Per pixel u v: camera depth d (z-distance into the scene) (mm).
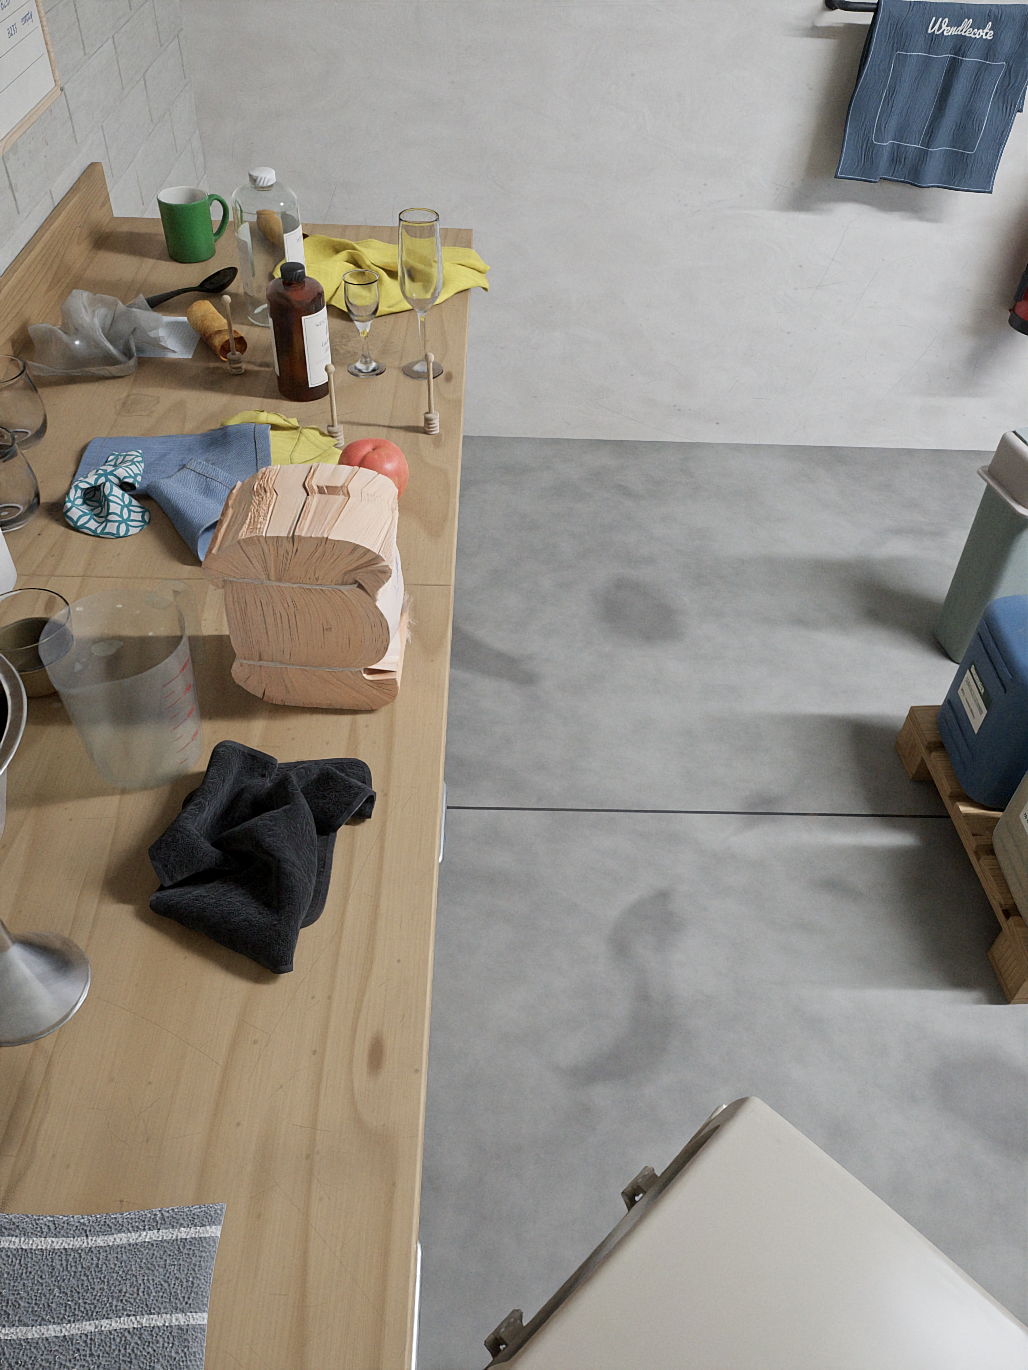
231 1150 739
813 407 3001
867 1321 832
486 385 2948
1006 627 1866
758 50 2380
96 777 972
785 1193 906
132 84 2035
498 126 2486
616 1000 1804
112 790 962
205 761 990
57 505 1265
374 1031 806
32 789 959
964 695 1987
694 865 2009
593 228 2651
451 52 2379
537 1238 1531
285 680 1021
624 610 2531
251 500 946
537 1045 1741
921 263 2717
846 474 2984
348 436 1396
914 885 1995
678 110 2465
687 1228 882
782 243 2680
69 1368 640
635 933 1899
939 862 2035
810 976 1850
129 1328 656
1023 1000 1818
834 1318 831
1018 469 2121
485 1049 1733
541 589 2575
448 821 2063
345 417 1430
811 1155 936
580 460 2986
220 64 2393
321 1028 806
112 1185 720
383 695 1028
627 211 2623
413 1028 809
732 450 3052
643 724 2266
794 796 2139
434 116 2471
